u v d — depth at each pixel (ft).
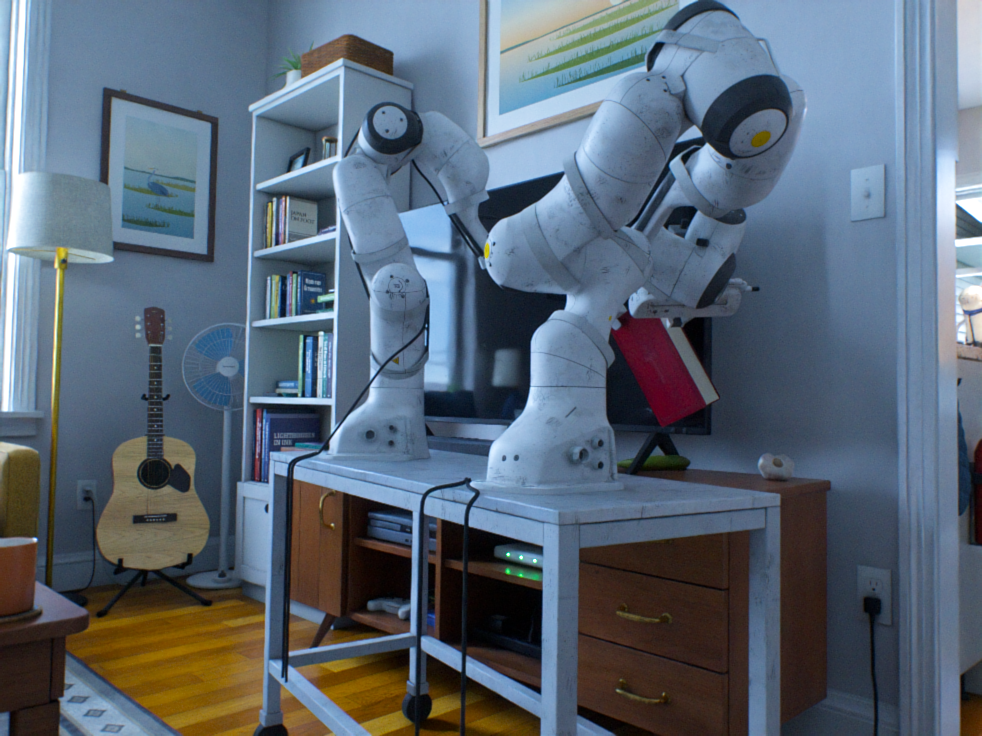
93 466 10.286
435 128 5.417
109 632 8.302
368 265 5.432
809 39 6.042
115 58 10.581
